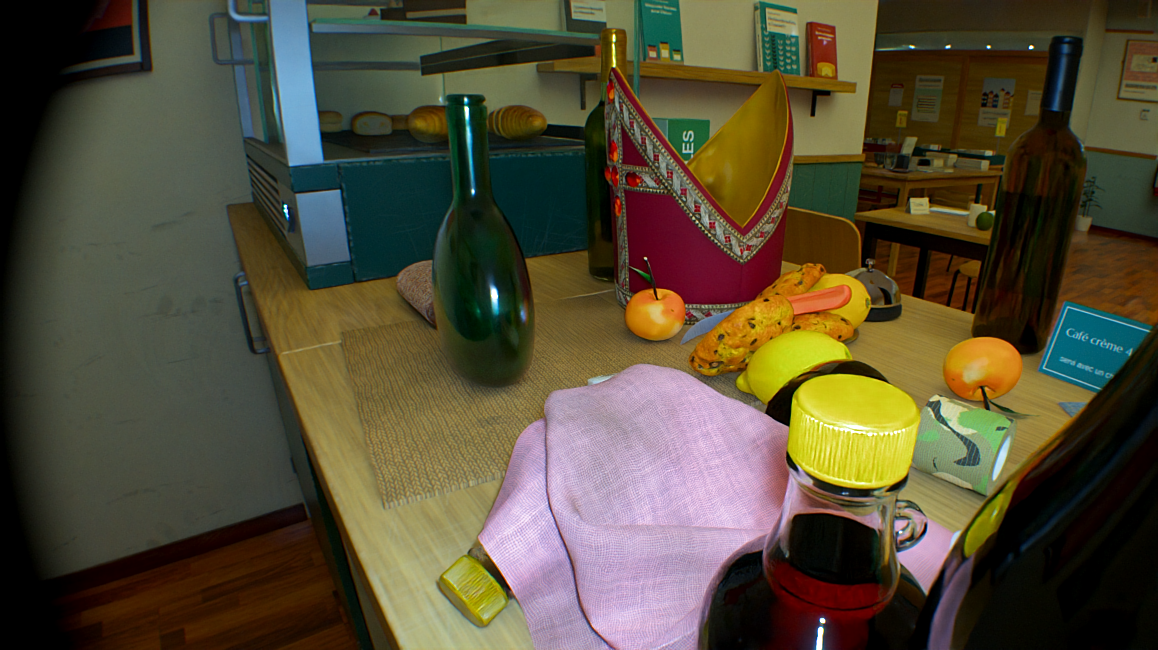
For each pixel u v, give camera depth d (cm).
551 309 66.4
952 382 48.2
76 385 123.1
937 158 538.1
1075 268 514.0
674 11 192.3
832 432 13.4
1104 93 678.9
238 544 157.7
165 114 120.2
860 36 256.5
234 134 131.0
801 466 14.2
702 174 75.1
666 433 29.5
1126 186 686.1
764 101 70.4
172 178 125.4
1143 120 653.5
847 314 59.4
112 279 122.9
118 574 138.5
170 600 135.7
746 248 61.2
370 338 56.7
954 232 225.9
